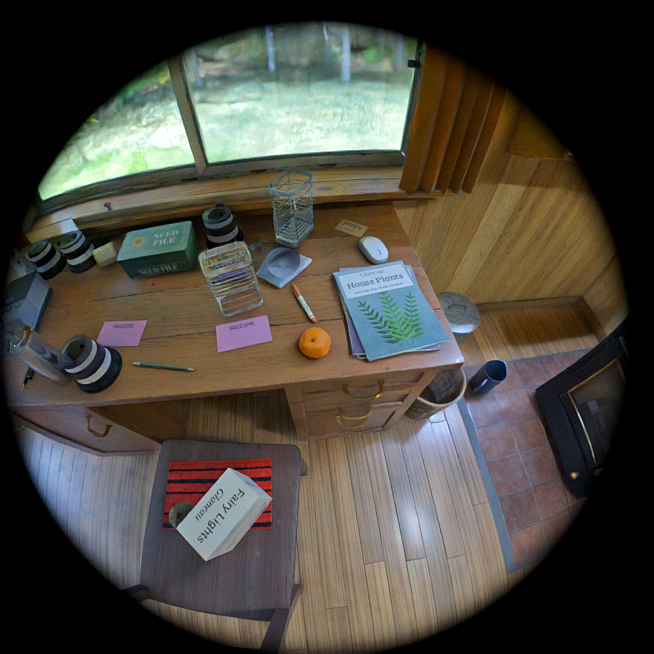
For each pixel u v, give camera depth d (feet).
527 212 3.365
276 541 2.151
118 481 3.697
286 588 1.961
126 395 1.868
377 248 2.507
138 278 2.493
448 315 4.147
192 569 2.020
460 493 3.585
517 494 3.488
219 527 1.684
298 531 3.404
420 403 3.523
